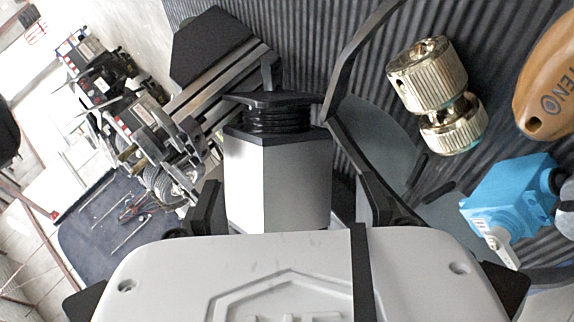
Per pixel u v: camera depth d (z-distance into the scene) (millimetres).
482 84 185
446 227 253
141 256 110
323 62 281
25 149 24330
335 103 233
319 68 291
